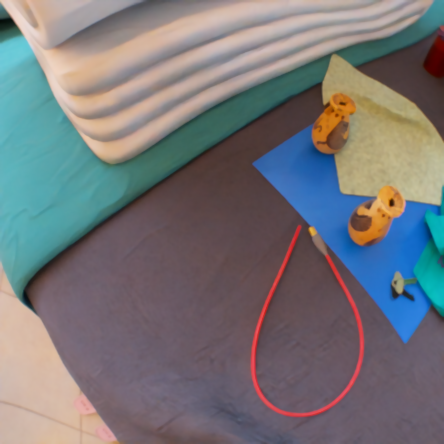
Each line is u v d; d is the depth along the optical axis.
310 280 0.356
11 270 0.343
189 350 0.322
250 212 0.388
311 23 0.383
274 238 0.375
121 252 0.366
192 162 0.414
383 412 0.282
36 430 0.757
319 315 0.340
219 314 0.340
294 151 0.423
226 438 0.243
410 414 0.277
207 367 0.313
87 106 0.290
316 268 0.361
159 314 0.339
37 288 0.350
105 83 0.268
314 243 0.368
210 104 0.416
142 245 0.370
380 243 0.373
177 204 0.391
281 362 0.318
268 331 0.333
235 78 0.406
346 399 0.296
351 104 0.339
